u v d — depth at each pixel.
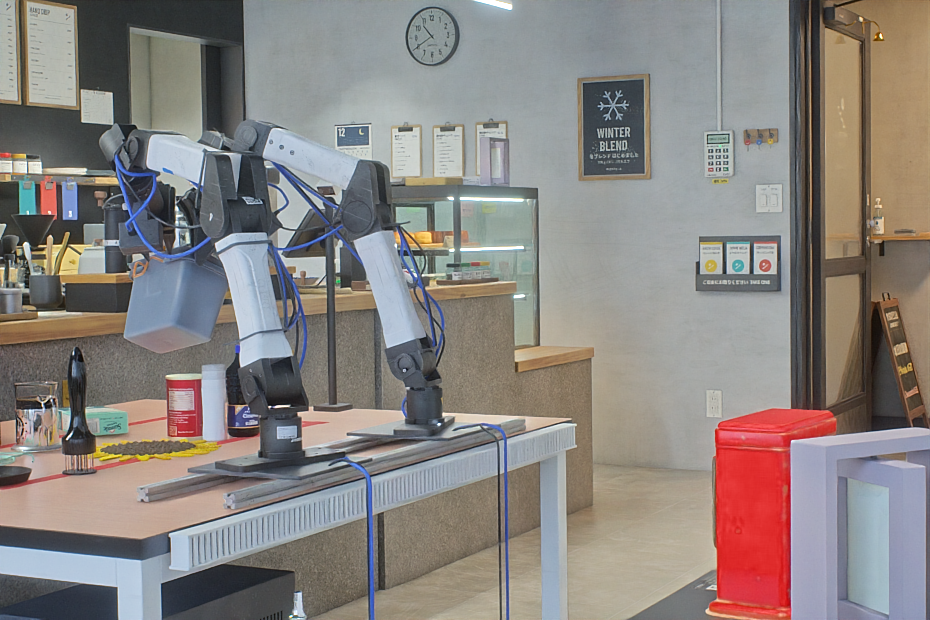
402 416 3.126
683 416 7.061
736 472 1.533
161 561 1.955
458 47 7.486
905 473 1.340
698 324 7.007
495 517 5.425
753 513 1.526
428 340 2.736
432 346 2.744
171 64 10.169
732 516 1.538
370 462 2.402
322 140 7.860
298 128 7.922
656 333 7.100
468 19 7.455
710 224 6.958
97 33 7.055
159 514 2.068
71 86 6.886
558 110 7.266
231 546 2.017
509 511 5.523
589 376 6.148
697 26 6.941
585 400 6.115
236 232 2.345
